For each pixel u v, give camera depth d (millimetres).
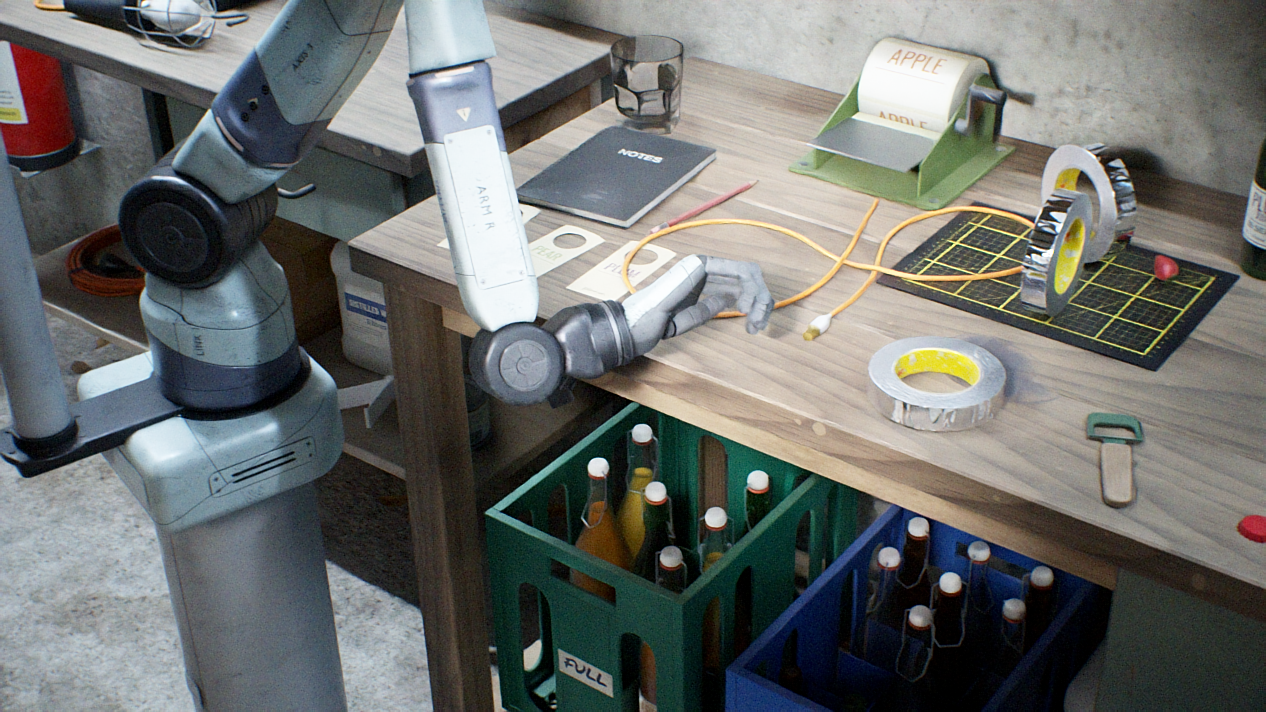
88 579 2681
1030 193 1881
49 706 2436
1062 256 1662
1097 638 2293
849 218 1840
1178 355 1584
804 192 1897
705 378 1574
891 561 2039
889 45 1939
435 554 2032
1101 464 1431
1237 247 1762
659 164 1941
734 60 2233
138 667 2502
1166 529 1360
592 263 1767
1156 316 1640
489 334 1438
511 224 1416
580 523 2231
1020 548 1503
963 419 1479
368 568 2688
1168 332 1614
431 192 2085
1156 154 1921
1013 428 1488
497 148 1407
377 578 2666
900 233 1807
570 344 1439
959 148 1910
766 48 2192
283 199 2221
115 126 3220
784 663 2189
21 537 2779
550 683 2259
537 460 2878
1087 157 1680
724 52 2237
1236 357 1579
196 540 1701
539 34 2336
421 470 1971
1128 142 1936
